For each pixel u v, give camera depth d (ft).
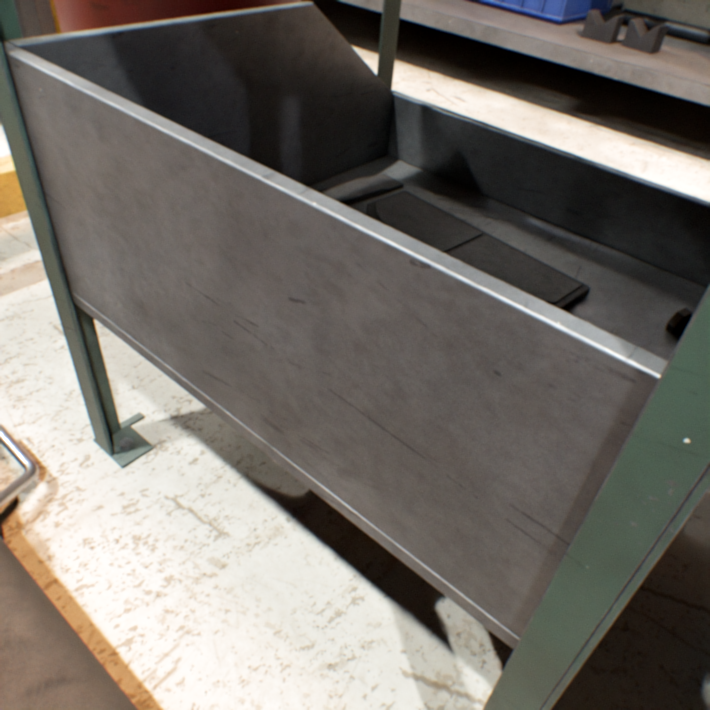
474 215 2.286
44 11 3.329
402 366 0.937
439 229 2.103
